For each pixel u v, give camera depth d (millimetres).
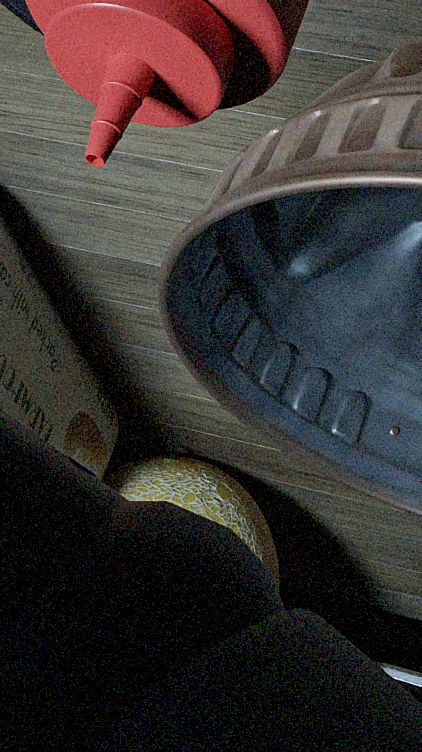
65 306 818
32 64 639
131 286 777
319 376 644
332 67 582
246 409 624
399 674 938
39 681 97
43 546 100
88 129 668
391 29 553
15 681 98
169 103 325
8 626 99
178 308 573
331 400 648
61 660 97
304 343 638
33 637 97
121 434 941
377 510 921
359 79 546
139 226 725
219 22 312
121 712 95
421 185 447
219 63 312
